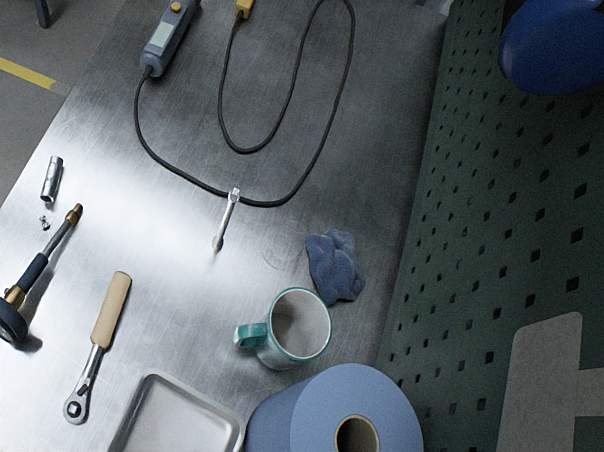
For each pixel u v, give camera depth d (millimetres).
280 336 617
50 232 714
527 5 303
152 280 671
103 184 736
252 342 600
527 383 295
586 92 347
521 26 307
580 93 354
